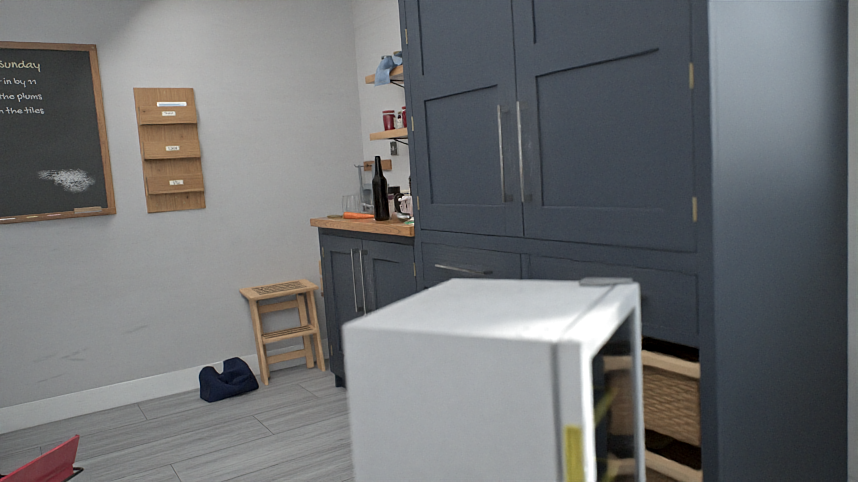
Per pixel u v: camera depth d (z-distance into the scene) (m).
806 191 1.680
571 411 1.047
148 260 3.508
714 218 1.479
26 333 3.226
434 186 2.434
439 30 2.293
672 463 1.680
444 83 2.289
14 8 3.126
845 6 1.733
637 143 1.639
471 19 2.136
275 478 2.515
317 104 3.973
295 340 3.981
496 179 2.124
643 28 1.574
